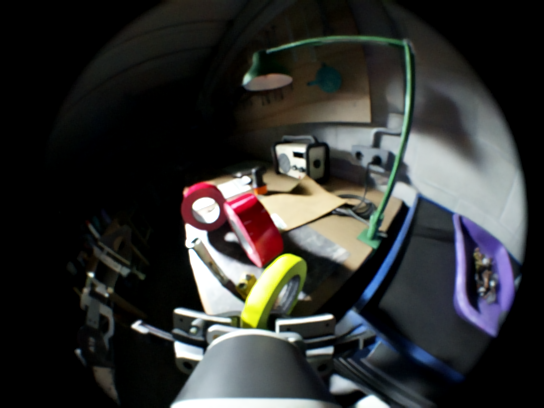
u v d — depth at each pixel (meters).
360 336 0.070
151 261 1.512
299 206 0.449
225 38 0.562
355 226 0.341
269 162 1.025
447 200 0.249
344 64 0.273
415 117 0.235
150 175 2.902
